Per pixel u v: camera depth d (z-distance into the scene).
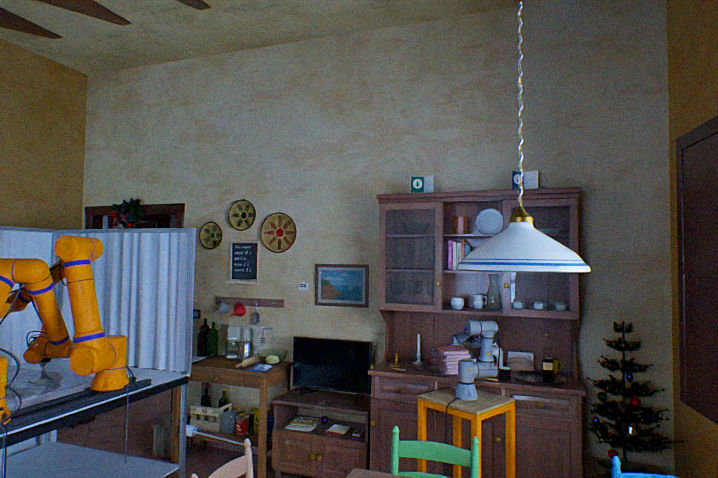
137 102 4.718
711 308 2.057
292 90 4.135
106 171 4.812
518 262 1.292
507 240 1.383
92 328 2.611
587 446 3.237
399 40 3.827
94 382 2.730
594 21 3.347
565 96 3.388
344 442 3.394
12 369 3.373
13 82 4.257
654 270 3.153
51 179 4.589
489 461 2.996
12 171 4.247
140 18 3.776
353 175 3.906
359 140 3.903
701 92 2.546
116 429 4.621
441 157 3.667
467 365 2.730
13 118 4.256
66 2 3.314
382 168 3.825
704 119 2.502
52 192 4.599
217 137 4.376
